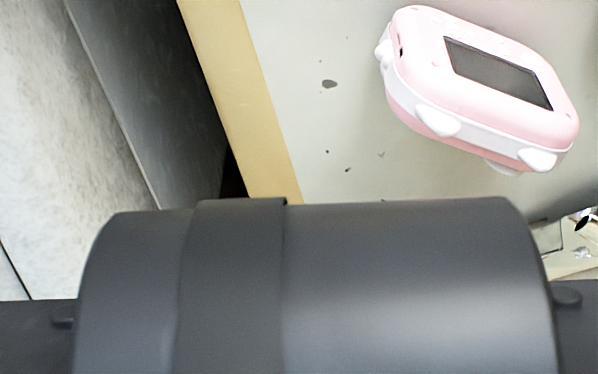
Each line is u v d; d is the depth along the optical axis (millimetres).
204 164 724
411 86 356
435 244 97
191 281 93
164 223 104
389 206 107
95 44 521
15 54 406
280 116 464
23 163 410
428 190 495
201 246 97
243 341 88
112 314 92
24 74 412
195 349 88
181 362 87
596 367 106
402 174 488
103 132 500
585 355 109
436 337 89
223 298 91
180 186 640
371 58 440
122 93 553
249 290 91
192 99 727
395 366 88
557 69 443
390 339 89
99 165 484
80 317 92
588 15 423
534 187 492
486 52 391
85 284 95
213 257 95
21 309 132
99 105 502
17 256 434
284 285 93
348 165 484
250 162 483
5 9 405
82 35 503
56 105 441
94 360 89
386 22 427
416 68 354
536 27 428
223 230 99
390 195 498
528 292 91
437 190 495
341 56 440
